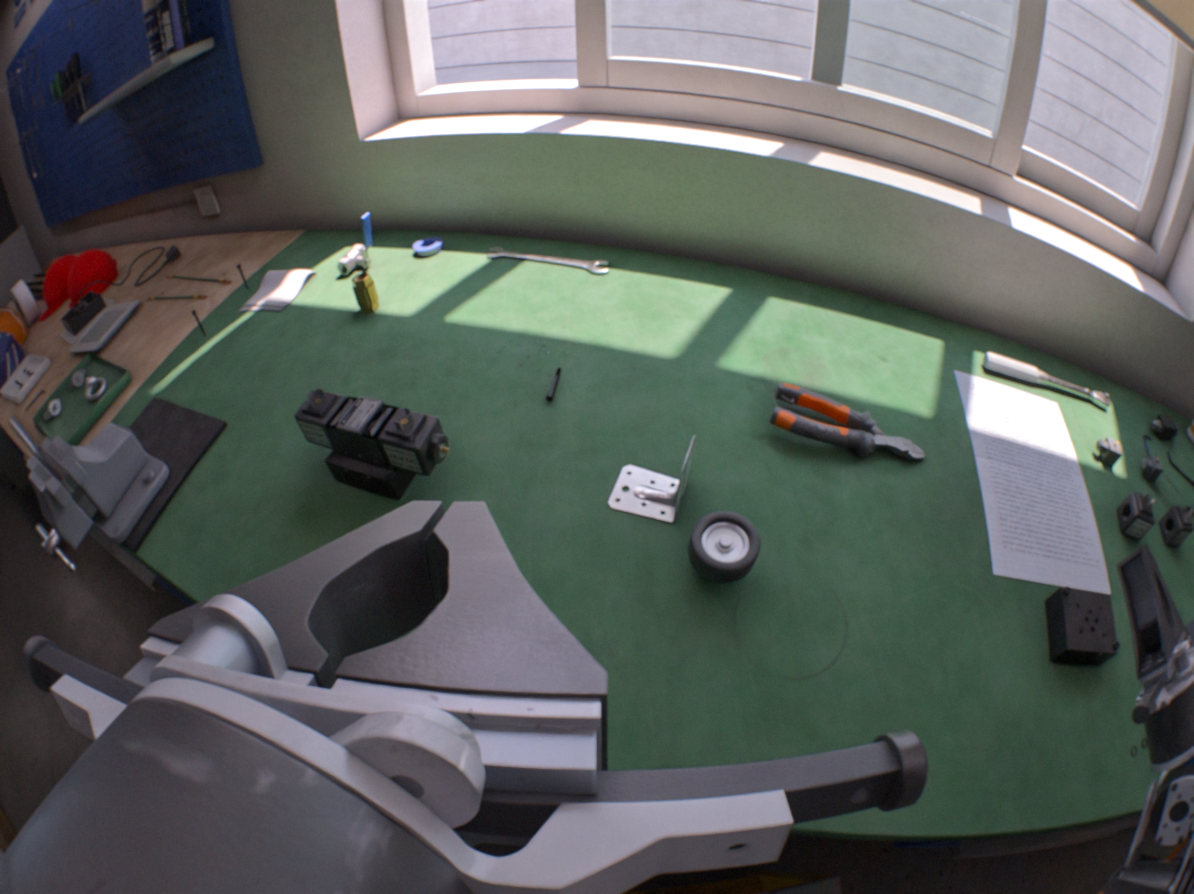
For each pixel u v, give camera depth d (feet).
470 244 2.910
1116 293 1.856
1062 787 0.936
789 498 1.725
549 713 0.225
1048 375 2.158
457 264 2.761
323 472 1.837
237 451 1.916
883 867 2.775
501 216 2.937
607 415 1.987
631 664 1.384
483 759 0.202
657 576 1.559
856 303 2.485
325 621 0.318
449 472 1.828
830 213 2.341
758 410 1.992
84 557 4.554
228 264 3.106
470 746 0.166
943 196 2.092
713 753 1.209
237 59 2.323
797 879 2.010
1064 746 1.026
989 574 1.476
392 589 0.401
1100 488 1.665
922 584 1.482
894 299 2.543
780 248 2.582
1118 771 0.888
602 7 2.204
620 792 0.204
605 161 2.518
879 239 2.338
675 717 1.281
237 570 1.555
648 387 2.081
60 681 0.194
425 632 0.281
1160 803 0.420
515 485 1.787
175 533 1.644
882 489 1.733
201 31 2.078
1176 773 0.425
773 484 1.765
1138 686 1.064
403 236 3.051
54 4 1.473
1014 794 0.977
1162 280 1.878
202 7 1.923
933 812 1.010
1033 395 2.050
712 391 2.062
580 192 2.693
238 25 2.127
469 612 0.304
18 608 3.876
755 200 2.434
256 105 2.622
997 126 1.934
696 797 0.199
